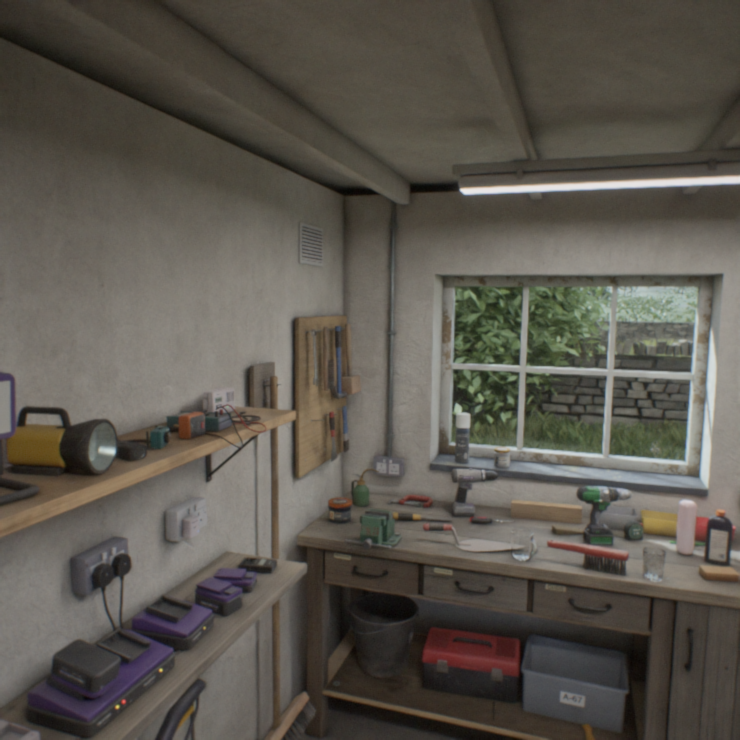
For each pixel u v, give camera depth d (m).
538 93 1.659
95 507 1.532
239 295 2.130
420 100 1.729
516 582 2.323
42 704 1.238
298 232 2.545
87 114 1.448
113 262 1.551
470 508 2.782
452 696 2.606
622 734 2.388
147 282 1.676
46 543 1.394
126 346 1.610
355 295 3.047
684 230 2.573
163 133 1.710
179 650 1.517
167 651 1.434
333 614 3.135
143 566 1.715
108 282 1.538
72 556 1.468
